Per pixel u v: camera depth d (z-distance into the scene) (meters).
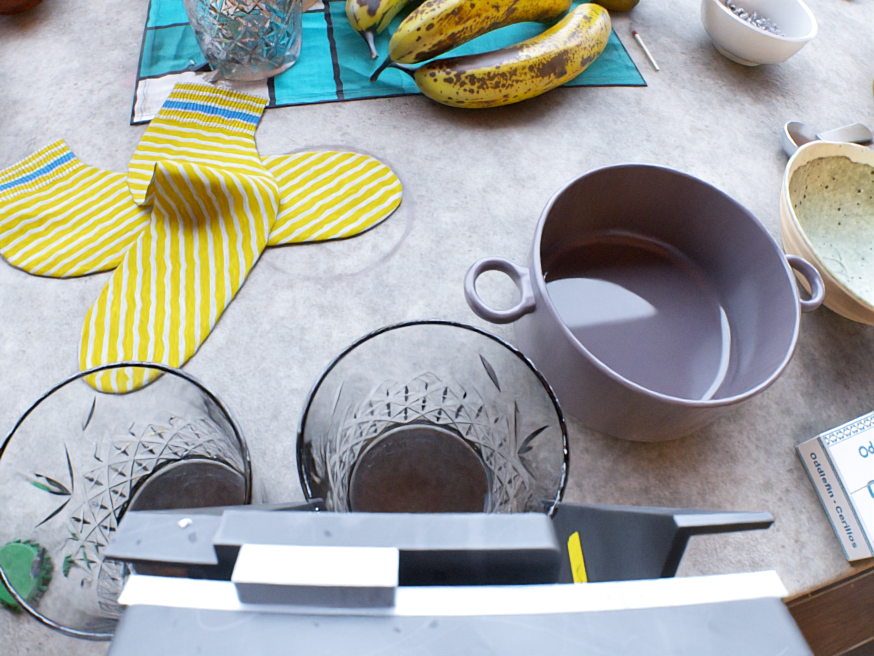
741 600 0.077
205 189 0.293
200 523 0.088
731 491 0.269
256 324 0.288
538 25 0.426
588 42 0.370
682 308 0.293
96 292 0.287
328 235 0.313
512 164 0.354
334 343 0.287
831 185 0.330
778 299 0.252
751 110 0.408
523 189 0.345
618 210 0.294
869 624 1.072
